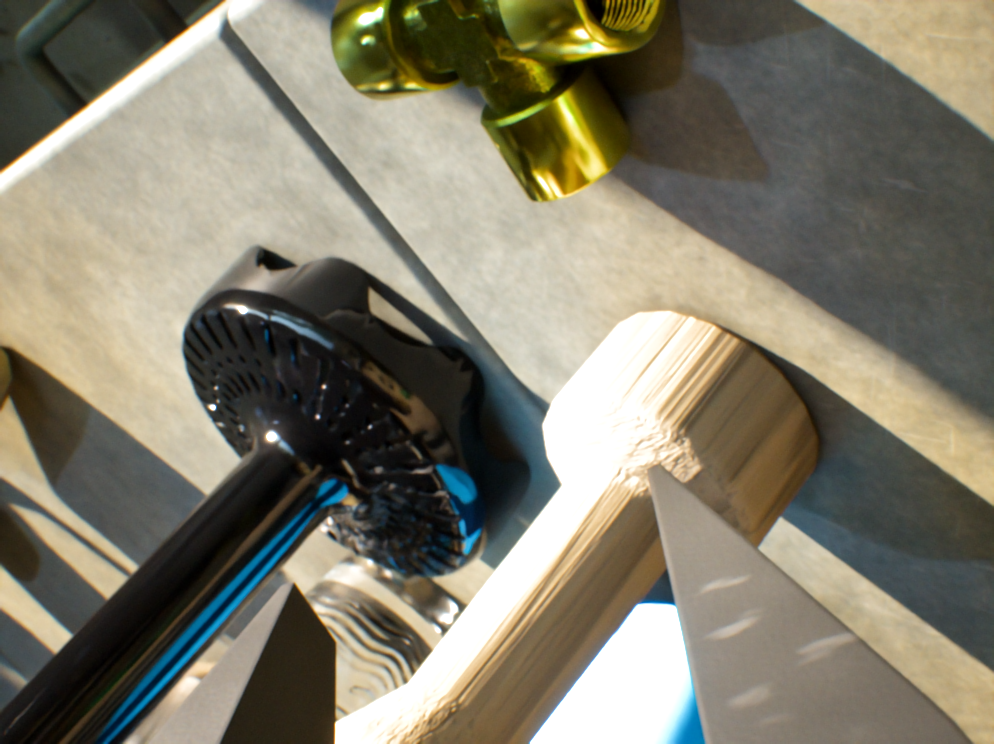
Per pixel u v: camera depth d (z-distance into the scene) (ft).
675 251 1.030
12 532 2.521
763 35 0.858
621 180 1.014
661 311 1.084
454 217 1.157
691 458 0.999
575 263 1.106
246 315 1.287
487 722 0.935
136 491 2.015
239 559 1.284
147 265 1.531
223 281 1.338
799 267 0.969
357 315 1.263
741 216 0.969
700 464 0.999
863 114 0.854
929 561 1.096
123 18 6.657
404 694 0.945
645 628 1.241
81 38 6.985
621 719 1.152
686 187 0.981
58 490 2.215
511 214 1.112
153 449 1.872
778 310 1.009
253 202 1.322
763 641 0.438
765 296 1.007
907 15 0.792
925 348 0.951
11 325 1.874
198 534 1.285
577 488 1.027
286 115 1.203
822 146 0.888
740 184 0.950
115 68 6.987
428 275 1.247
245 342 1.306
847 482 1.090
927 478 1.035
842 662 0.417
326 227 1.278
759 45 0.865
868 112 0.851
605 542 0.998
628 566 1.001
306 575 1.853
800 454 1.047
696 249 1.016
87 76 7.190
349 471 1.328
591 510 1.009
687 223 1.004
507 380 1.279
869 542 1.123
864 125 0.859
